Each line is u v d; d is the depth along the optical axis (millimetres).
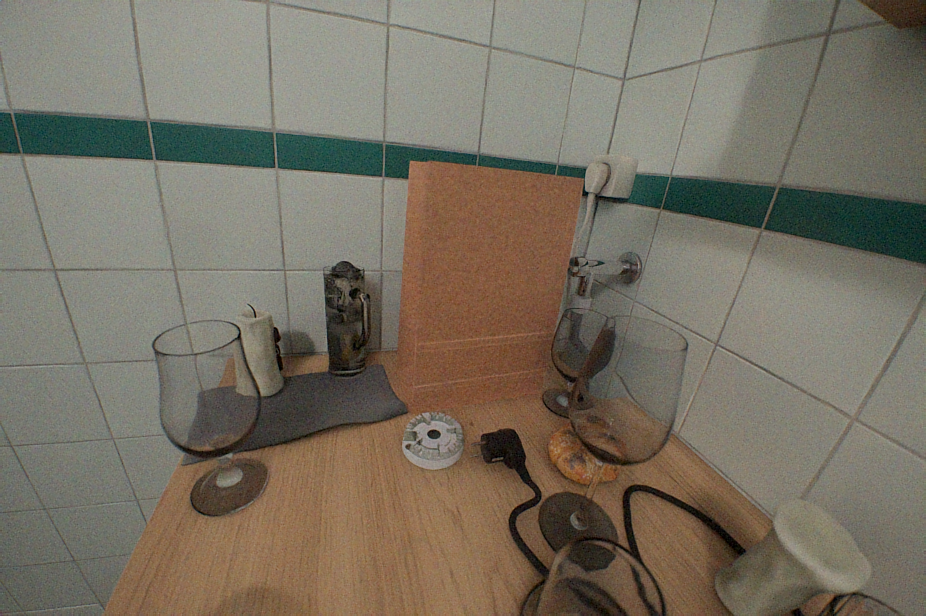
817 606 278
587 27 524
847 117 300
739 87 395
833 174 314
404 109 495
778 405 364
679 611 273
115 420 537
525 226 432
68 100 381
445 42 477
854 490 298
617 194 561
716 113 424
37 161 392
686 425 474
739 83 395
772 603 233
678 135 478
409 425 425
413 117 503
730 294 415
